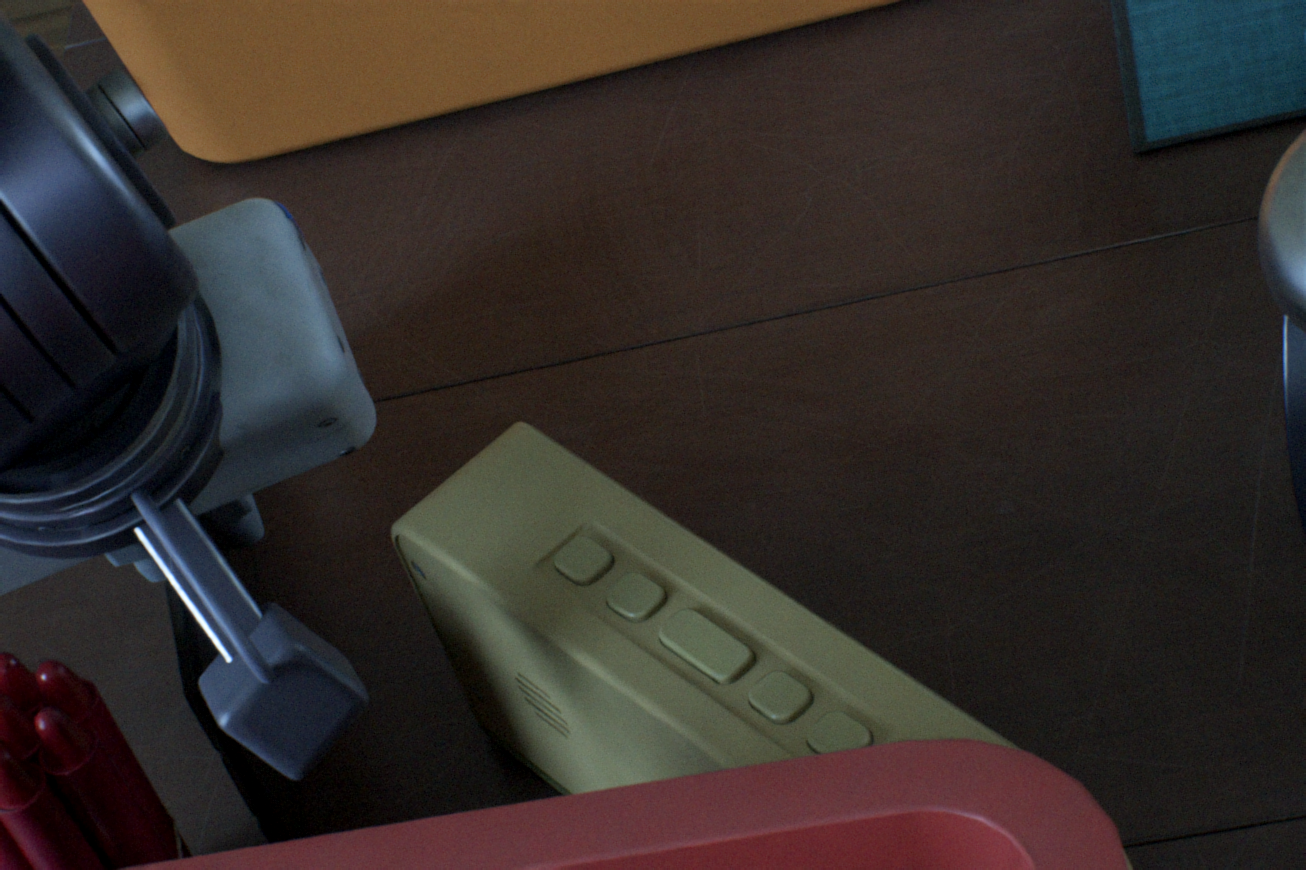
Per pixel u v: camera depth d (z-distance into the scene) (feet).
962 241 2.963
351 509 2.941
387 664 2.799
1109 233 2.919
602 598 2.419
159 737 2.814
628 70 3.262
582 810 1.964
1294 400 2.297
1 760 2.365
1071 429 2.770
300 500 2.967
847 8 3.206
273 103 3.254
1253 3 3.063
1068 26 3.125
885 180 3.047
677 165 3.143
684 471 2.860
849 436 2.835
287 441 2.414
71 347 2.038
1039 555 2.684
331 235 3.212
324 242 3.208
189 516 2.349
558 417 2.950
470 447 2.954
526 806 1.978
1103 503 2.704
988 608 2.661
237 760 2.539
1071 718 2.562
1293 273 2.218
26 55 2.004
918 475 2.782
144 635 2.904
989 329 2.877
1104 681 2.578
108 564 2.978
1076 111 3.040
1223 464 2.698
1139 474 2.715
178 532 2.345
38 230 1.990
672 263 3.049
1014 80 3.094
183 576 2.341
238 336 2.363
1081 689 2.579
